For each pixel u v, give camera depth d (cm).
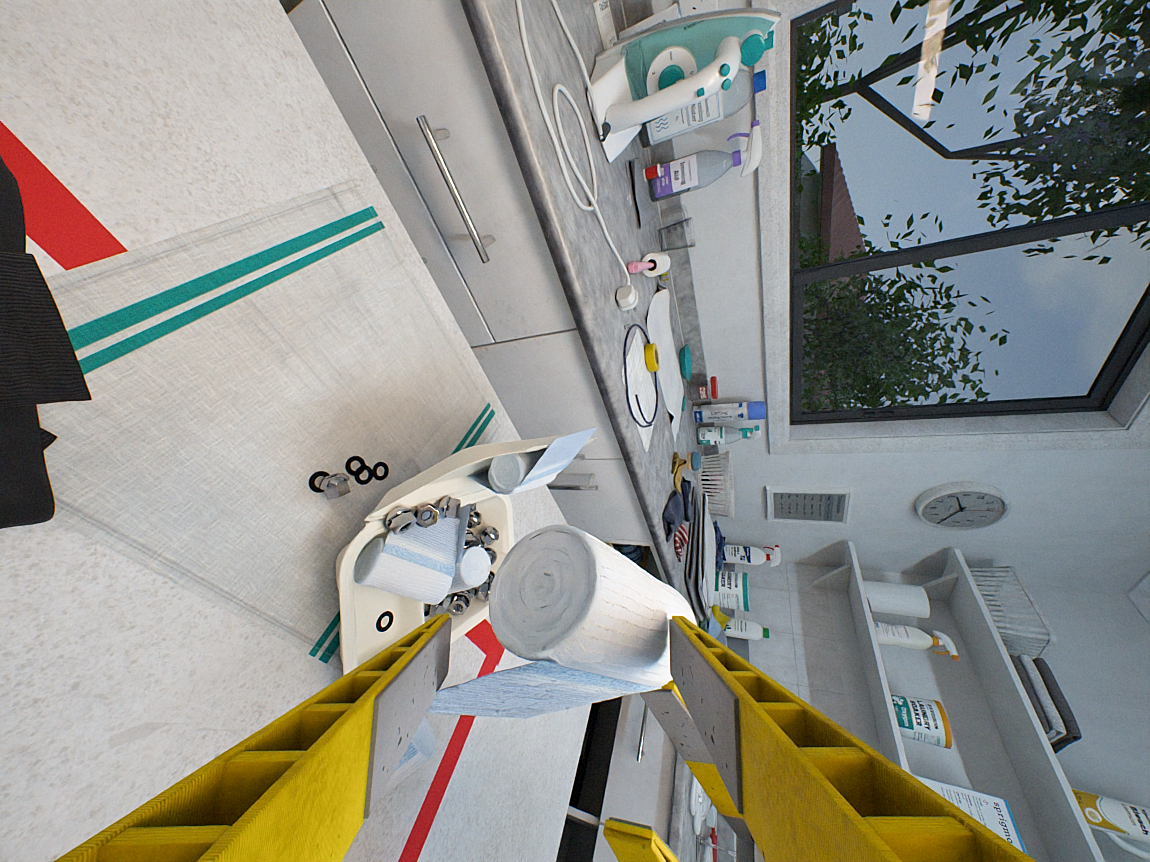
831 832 5.2
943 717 124.0
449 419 50.8
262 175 32.9
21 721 21.1
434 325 49.3
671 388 106.3
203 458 28.3
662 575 105.2
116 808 23.9
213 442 28.8
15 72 22.1
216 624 28.5
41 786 21.6
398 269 44.8
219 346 29.5
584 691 13.7
